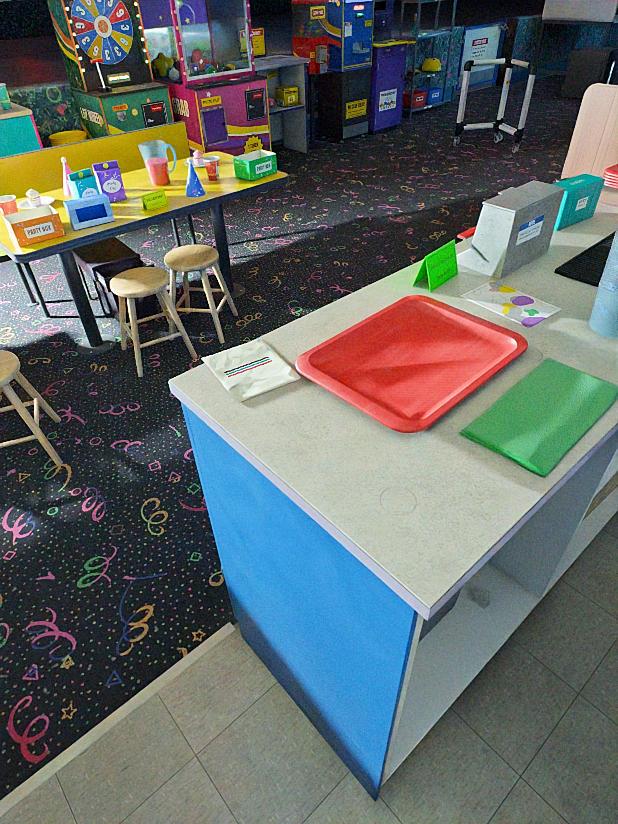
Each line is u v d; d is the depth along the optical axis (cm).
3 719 149.0
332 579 85.1
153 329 309.0
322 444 87.3
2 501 211.1
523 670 154.8
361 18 552.4
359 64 578.7
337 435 88.9
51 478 219.9
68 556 190.1
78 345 297.2
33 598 177.7
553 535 142.9
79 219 237.7
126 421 246.3
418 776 135.5
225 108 462.8
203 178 286.4
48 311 321.4
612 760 136.8
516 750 139.2
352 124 612.8
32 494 213.4
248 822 129.3
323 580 88.4
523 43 831.2
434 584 67.1
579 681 151.9
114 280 259.9
